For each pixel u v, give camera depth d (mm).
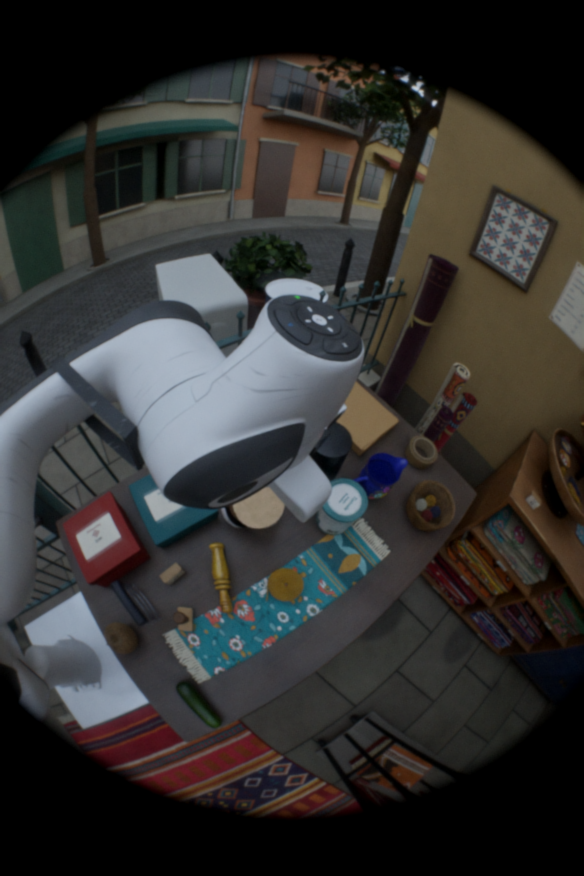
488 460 1246
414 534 744
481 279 856
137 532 643
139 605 531
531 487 757
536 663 769
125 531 553
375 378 1601
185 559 630
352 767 563
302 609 594
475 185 590
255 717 848
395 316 1330
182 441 159
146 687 398
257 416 170
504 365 970
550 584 666
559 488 605
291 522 730
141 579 573
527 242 582
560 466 666
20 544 115
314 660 518
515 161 375
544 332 733
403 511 784
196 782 478
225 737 736
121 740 549
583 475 610
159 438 163
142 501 644
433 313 1029
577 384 684
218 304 1168
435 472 879
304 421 204
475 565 1014
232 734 756
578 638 509
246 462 173
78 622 501
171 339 183
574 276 493
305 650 533
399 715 868
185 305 211
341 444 716
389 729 738
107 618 485
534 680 777
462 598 1150
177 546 645
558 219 410
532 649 762
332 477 714
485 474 1293
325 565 669
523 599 777
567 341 655
